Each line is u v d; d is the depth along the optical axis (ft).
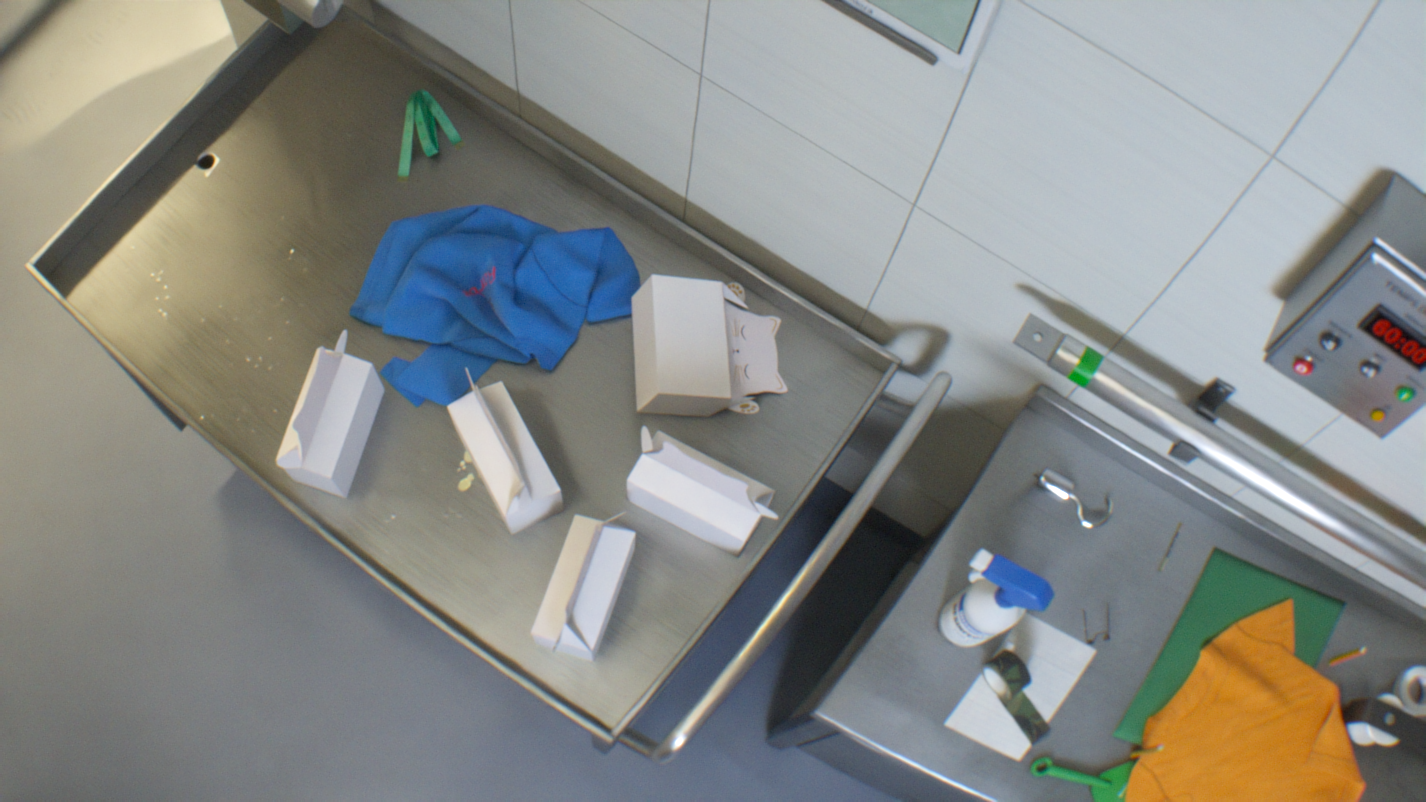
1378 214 2.923
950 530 4.817
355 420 5.114
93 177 8.979
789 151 5.021
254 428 5.356
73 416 7.947
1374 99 2.873
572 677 4.710
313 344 5.584
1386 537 3.673
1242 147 3.361
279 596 7.308
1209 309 3.946
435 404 5.417
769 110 4.906
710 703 4.197
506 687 6.997
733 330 5.486
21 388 8.042
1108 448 4.894
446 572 4.985
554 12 5.446
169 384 5.471
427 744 6.768
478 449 4.975
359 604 7.295
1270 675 4.179
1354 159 3.056
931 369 5.538
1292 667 4.175
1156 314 4.170
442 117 6.176
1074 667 4.408
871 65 4.295
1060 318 4.590
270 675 6.997
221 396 5.441
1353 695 4.018
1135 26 3.360
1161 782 3.966
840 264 5.395
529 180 6.030
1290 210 3.373
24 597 7.167
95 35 9.677
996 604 4.116
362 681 7.002
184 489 7.693
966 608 4.225
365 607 7.285
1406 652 4.088
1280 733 3.973
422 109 6.153
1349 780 3.776
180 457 7.817
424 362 5.489
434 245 5.734
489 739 6.795
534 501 4.832
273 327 5.632
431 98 6.228
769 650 7.098
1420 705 3.884
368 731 6.806
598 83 5.641
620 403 5.400
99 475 7.718
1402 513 3.812
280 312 5.674
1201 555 4.628
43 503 7.576
